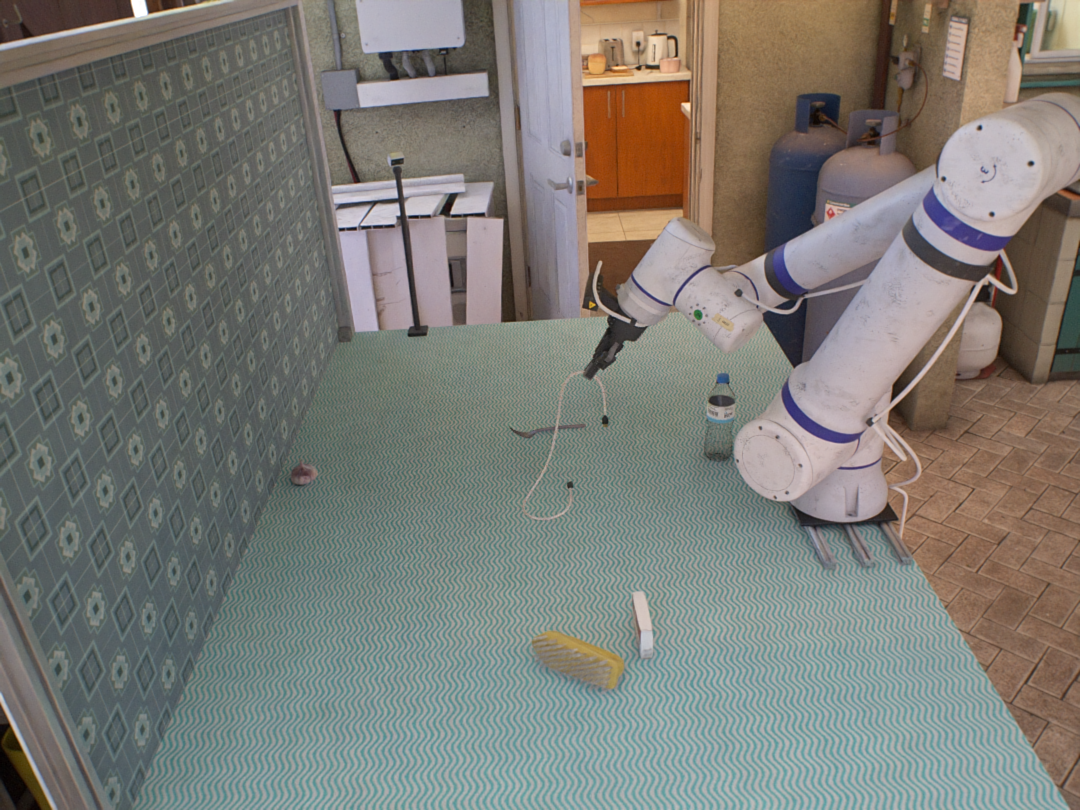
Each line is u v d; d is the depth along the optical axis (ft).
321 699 4.735
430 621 5.235
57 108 3.881
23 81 3.397
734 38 12.755
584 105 19.332
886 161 10.990
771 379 7.733
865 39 12.744
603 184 20.148
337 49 12.735
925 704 4.444
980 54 10.039
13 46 3.345
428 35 11.958
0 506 3.321
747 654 4.837
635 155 19.838
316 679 4.869
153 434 4.674
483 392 7.852
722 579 5.408
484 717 4.558
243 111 6.442
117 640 4.152
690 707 4.532
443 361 8.488
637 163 19.922
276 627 5.268
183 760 4.420
